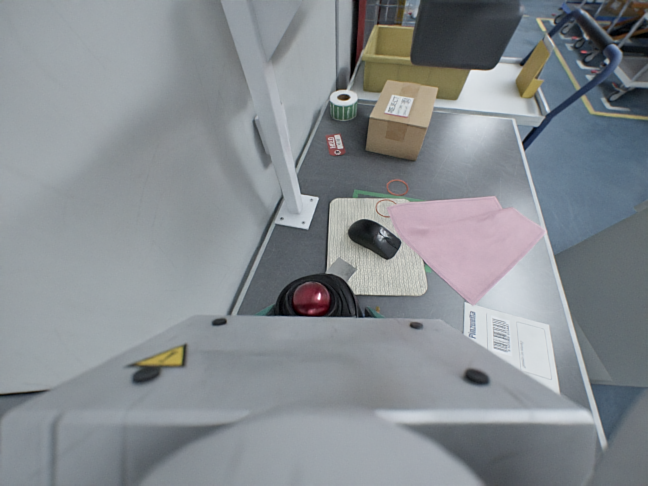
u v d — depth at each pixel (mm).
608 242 942
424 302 425
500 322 402
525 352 377
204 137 311
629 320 897
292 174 430
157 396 51
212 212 355
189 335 85
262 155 474
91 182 196
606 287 963
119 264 232
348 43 1061
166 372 61
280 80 489
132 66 210
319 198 559
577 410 51
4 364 165
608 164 1780
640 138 1926
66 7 162
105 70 191
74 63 172
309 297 179
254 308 426
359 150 646
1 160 147
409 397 54
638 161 1789
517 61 960
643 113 2101
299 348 77
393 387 57
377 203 538
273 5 227
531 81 795
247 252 490
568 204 1592
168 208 276
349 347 79
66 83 170
